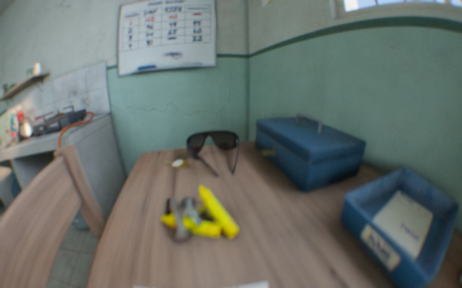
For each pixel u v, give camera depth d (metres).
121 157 1.190
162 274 0.144
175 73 1.081
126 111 1.079
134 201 0.264
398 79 0.241
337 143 0.286
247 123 1.365
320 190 0.290
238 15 1.013
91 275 0.113
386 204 0.213
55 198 0.147
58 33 0.613
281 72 0.776
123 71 0.956
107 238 0.176
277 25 0.705
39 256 0.071
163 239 0.194
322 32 0.447
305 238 0.192
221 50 1.098
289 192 0.293
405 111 0.242
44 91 0.746
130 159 1.217
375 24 0.243
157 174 0.357
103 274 0.121
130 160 1.220
